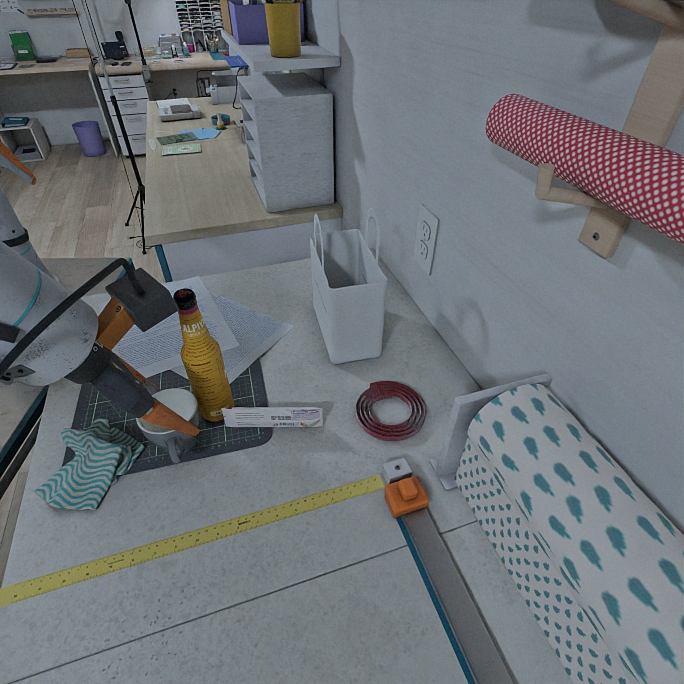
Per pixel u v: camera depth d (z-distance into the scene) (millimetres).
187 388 732
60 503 567
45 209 3337
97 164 4063
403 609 485
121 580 509
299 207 1259
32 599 494
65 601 492
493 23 529
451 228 720
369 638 465
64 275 1240
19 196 3522
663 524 372
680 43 329
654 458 442
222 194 1337
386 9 774
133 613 483
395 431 661
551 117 412
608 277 449
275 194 1213
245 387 733
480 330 701
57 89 4205
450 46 620
